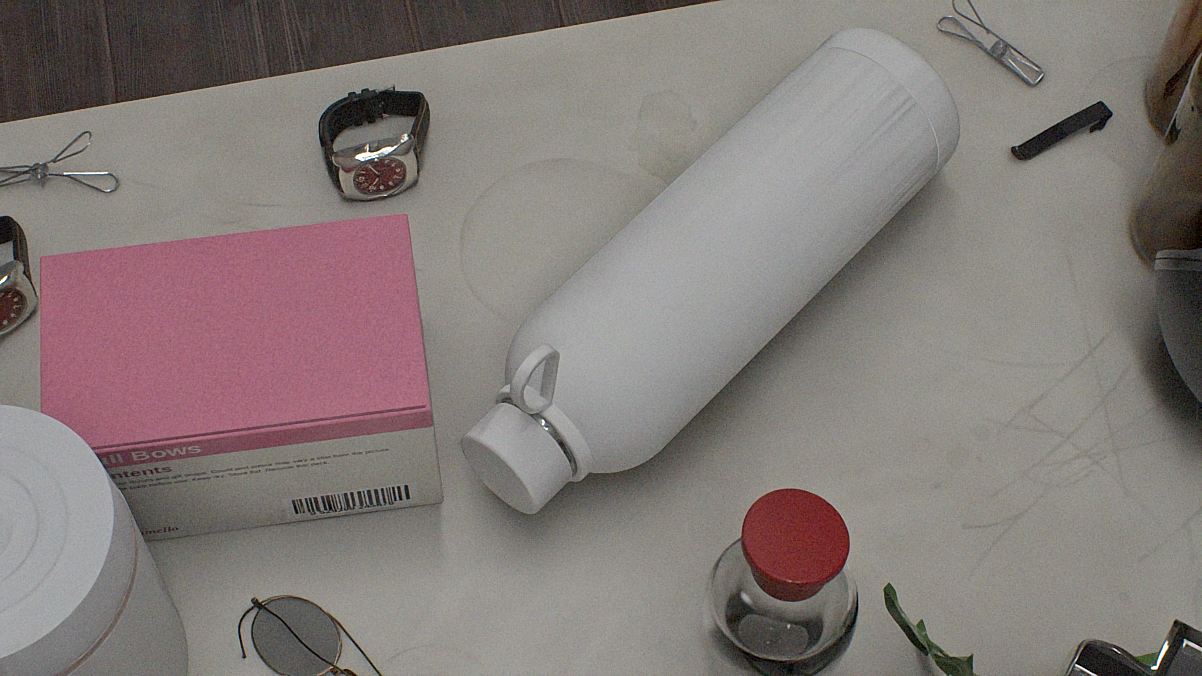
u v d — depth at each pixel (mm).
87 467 724
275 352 816
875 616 856
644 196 967
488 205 963
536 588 861
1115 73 1009
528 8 2155
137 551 742
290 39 2130
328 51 2122
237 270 836
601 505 881
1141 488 888
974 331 930
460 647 846
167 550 868
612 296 840
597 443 834
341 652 844
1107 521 880
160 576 801
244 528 873
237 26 2138
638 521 877
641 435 836
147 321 823
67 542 708
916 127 902
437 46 2127
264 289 831
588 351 826
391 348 817
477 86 1000
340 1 2157
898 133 896
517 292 938
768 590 748
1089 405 910
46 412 800
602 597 859
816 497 746
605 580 863
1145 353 924
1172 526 879
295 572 863
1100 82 1006
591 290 845
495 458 827
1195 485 890
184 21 2141
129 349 816
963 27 1019
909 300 938
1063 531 877
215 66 2110
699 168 887
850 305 936
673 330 837
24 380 911
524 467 822
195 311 825
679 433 900
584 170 974
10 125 984
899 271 946
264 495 847
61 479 721
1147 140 987
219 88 998
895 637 851
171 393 805
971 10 1029
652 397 832
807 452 896
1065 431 903
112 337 819
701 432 901
